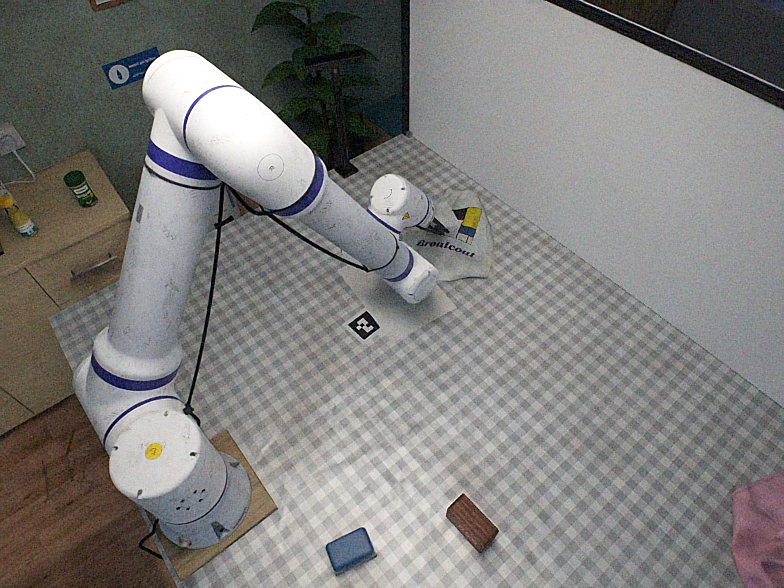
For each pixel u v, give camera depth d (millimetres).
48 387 1940
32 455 1965
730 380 1275
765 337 1171
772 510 1083
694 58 964
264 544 1064
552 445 1184
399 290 1175
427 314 1412
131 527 1803
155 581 1698
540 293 1450
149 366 935
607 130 1226
